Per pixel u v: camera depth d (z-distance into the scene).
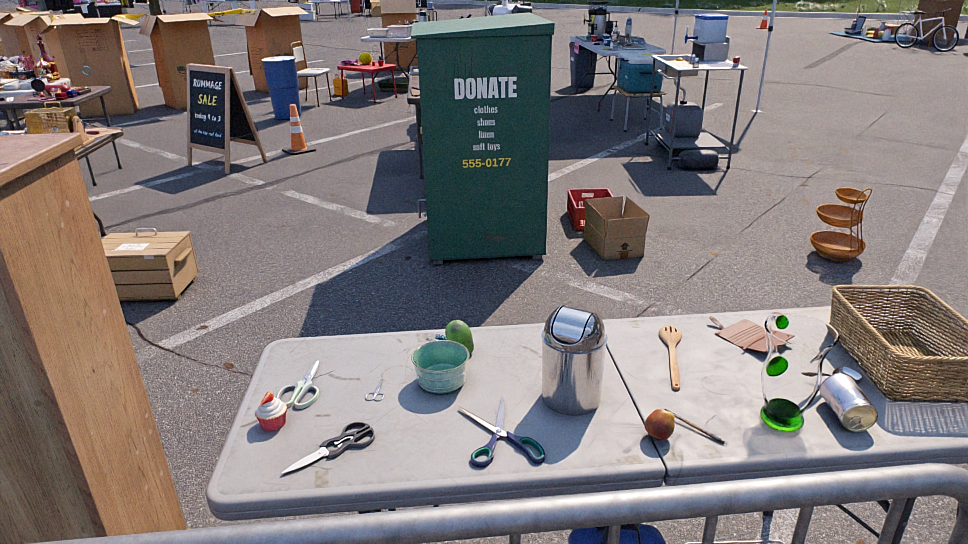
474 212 3.800
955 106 7.825
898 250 4.006
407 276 3.801
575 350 1.361
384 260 4.016
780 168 5.631
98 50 7.935
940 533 2.033
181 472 2.346
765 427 1.387
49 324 1.042
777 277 3.697
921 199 4.842
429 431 1.396
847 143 6.351
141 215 4.847
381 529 0.707
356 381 1.571
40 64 5.940
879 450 1.316
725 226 4.423
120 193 5.343
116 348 1.252
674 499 0.735
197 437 2.521
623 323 1.800
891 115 7.444
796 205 4.775
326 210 4.870
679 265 3.868
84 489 1.132
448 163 3.659
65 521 1.165
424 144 3.600
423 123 3.550
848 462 1.311
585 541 1.566
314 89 9.816
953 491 0.764
